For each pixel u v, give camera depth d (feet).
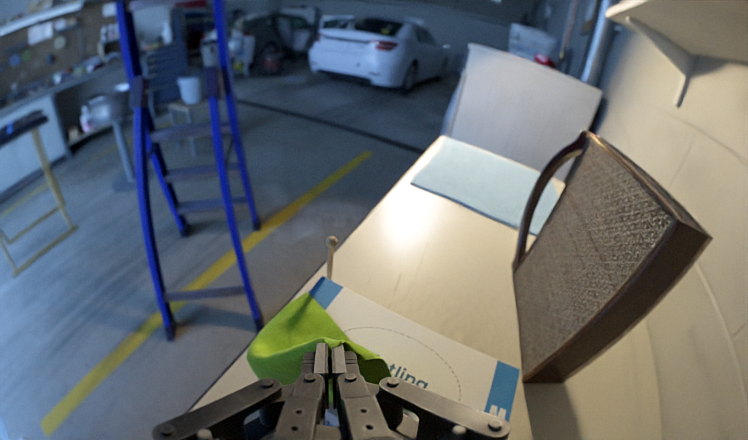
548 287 1.017
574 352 0.761
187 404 2.776
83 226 4.748
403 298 1.252
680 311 0.921
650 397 0.791
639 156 1.868
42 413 1.741
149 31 8.917
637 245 0.559
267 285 4.540
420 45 15.652
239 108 11.488
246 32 17.724
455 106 3.888
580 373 0.960
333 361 0.435
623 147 2.232
